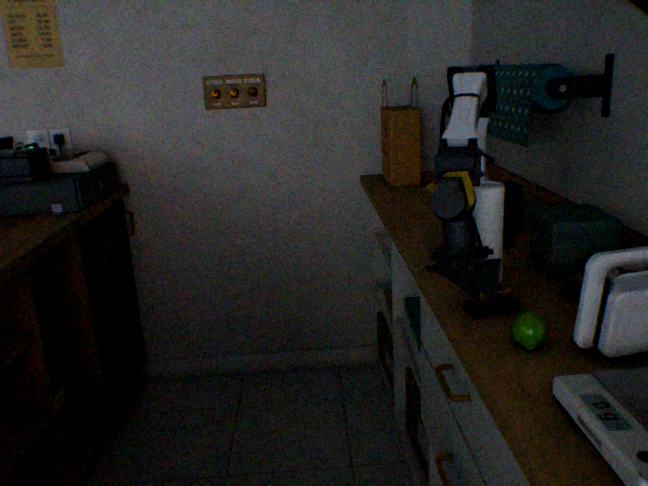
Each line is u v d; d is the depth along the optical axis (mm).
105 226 2228
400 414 2134
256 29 2300
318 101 2388
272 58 2332
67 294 2048
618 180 1322
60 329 2082
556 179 1645
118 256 2359
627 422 663
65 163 2079
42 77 2306
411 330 1797
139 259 2529
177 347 2651
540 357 886
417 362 1690
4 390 1700
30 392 1706
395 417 2135
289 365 2691
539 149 1750
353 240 2557
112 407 2182
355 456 2085
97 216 2133
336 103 2394
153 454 2154
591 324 875
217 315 2619
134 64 2311
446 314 1055
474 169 1023
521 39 1837
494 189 1074
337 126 2419
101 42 2282
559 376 767
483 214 1090
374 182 2292
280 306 2623
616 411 684
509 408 761
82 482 2023
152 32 2282
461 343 945
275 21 2295
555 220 1183
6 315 1638
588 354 888
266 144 2424
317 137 2427
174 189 2454
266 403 2450
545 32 1658
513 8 1888
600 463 649
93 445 2042
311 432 2236
